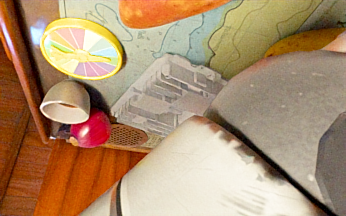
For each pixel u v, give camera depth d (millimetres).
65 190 627
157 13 236
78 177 649
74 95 412
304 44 319
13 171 1331
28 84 421
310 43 317
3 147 1368
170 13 230
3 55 1536
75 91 418
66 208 608
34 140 1421
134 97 459
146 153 724
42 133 571
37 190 1316
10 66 1528
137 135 616
